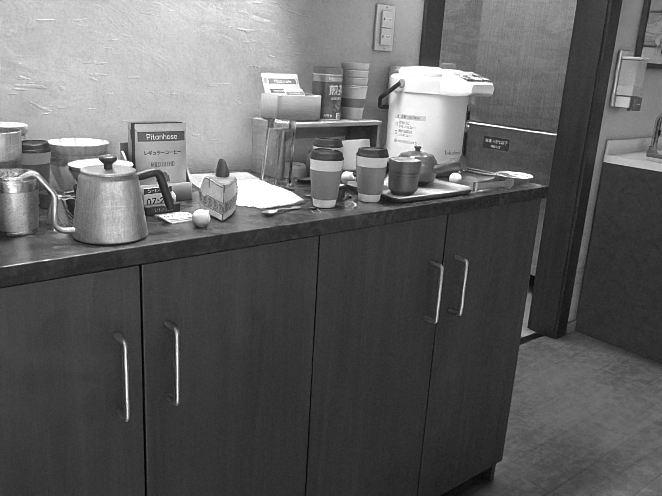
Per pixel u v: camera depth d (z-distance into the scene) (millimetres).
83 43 1327
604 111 2698
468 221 1482
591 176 2735
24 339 905
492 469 1881
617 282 2812
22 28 1250
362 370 1377
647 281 2712
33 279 882
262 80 1559
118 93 1398
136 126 1192
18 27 1245
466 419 1687
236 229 1089
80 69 1336
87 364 974
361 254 1288
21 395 922
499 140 3382
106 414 1015
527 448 2062
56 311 924
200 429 1141
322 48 1710
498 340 1690
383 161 1316
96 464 1026
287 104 1512
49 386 945
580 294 2952
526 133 3257
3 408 910
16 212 969
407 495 1601
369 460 1469
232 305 1118
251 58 1583
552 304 2879
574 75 2656
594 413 2294
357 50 1786
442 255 1452
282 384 1239
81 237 967
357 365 1363
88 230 961
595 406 2341
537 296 2932
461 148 1702
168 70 1457
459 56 4303
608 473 1959
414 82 1615
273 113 1520
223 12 1506
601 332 2900
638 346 2780
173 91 1477
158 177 1031
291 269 1182
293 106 1523
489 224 1536
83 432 998
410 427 1538
